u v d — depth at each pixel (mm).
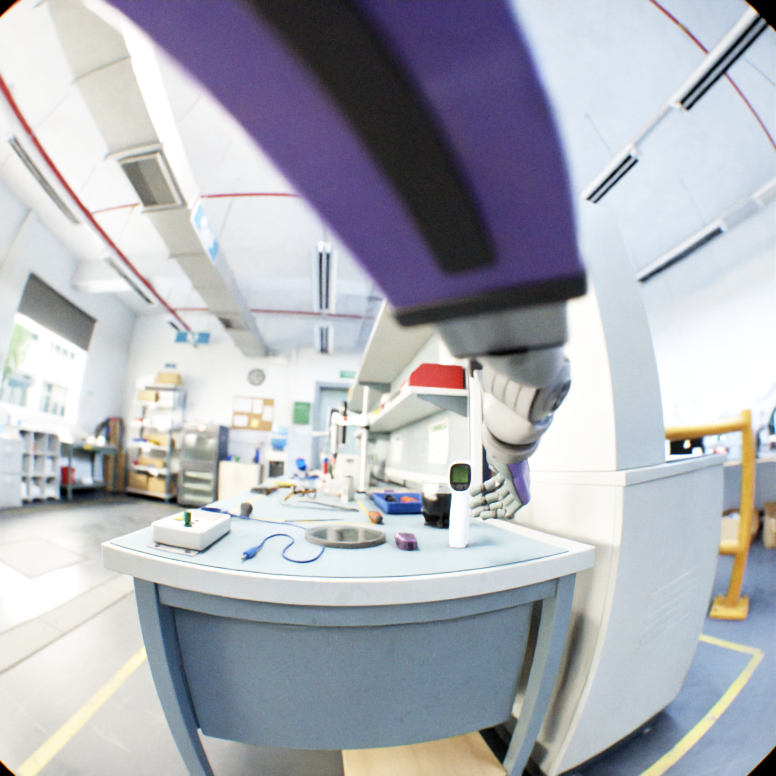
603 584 440
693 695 352
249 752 454
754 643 353
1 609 453
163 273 3195
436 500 656
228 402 4962
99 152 1559
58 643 538
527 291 119
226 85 57
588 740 322
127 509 3100
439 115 65
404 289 135
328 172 87
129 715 411
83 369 3507
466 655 407
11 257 1665
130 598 1175
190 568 317
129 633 866
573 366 624
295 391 5189
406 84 56
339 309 5093
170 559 321
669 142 1349
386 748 431
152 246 3095
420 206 92
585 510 539
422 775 333
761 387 1724
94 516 2400
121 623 913
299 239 3311
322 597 339
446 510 652
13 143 642
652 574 430
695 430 1129
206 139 1825
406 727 357
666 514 462
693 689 380
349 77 55
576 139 1709
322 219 106
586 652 414
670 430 1185
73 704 308
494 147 71
